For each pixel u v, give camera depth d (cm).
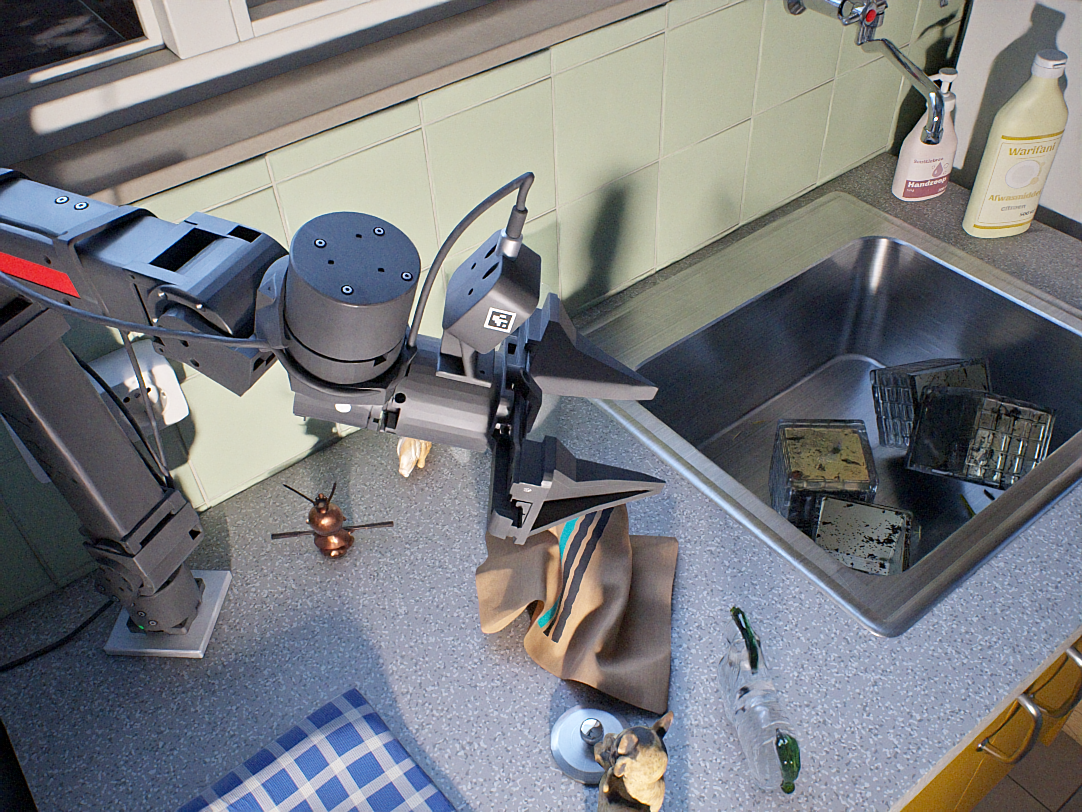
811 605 88.1
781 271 123.8
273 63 89.3
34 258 54.9
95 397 73.1
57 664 87.1
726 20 108.5
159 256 52.1
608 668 81.4
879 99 136.0
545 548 89.3
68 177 78.0
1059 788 166.5
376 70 89.7
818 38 120.3
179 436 92.8
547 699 82.5
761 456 127.0
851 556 112.7
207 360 51.4
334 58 91.9
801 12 114.2
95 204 56.6
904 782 76.1
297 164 84.8
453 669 84.9
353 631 88.2
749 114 119.9
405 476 100.3
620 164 110.3
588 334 116.5
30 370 68.4
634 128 108.5
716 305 119.4
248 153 82.0
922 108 144.4
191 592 87.4
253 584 92.4
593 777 76.8
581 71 99.2
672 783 76.8
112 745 81.3
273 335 48.0
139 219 55.4
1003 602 87.5
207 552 95.5
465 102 92.3
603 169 109.0
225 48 85.9
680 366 117.4
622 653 84.8
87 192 76.2
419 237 97.7
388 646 86.9
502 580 86.8
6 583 89.4
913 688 81.8
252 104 85.8
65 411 71.1
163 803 77.5
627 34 100.4
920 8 130.4
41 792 78.6
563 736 79.2
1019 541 92.2
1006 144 118.0
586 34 97.6
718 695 82.1
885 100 137.1
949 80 123.6
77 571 93.7
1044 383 119.2
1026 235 127.4
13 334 66.3
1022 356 120.1
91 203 56.7
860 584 89.2
